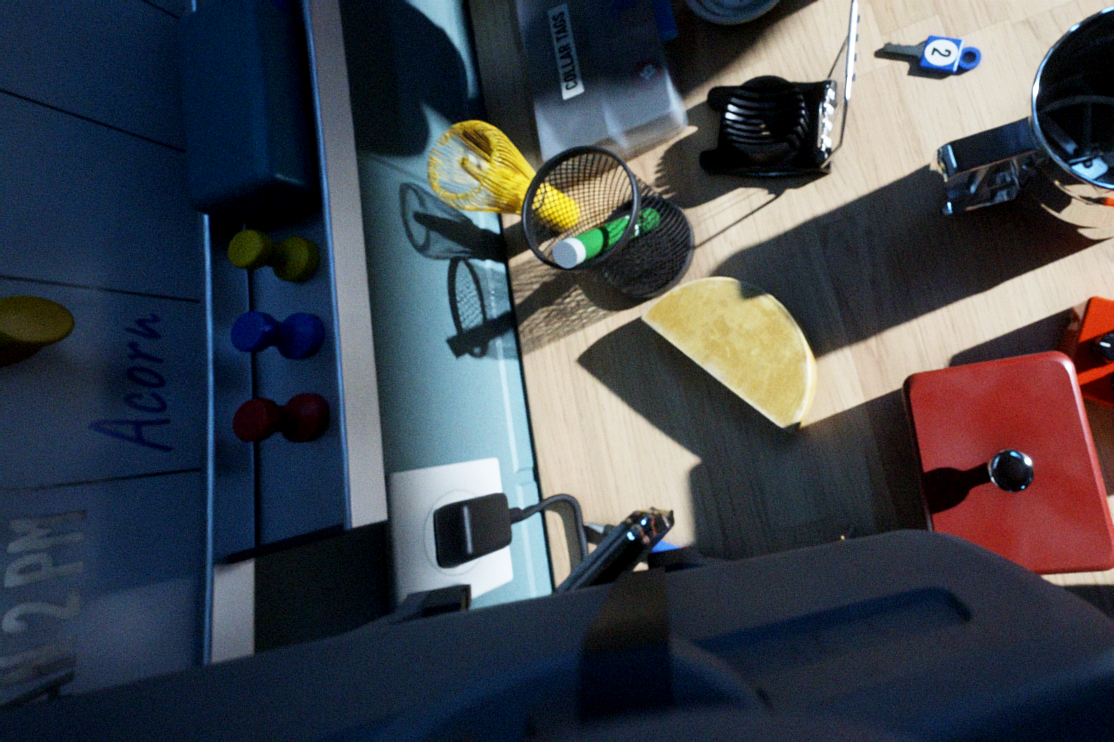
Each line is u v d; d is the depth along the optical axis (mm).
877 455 360
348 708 78
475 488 354
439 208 408
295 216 253
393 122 390
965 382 290
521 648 64
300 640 251
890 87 397
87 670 185
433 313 374
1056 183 291
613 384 416
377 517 218
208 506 219
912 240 376
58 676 180
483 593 339
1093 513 266
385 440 314
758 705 68
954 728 69
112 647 191
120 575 197
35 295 198
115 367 210
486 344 415
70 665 183
